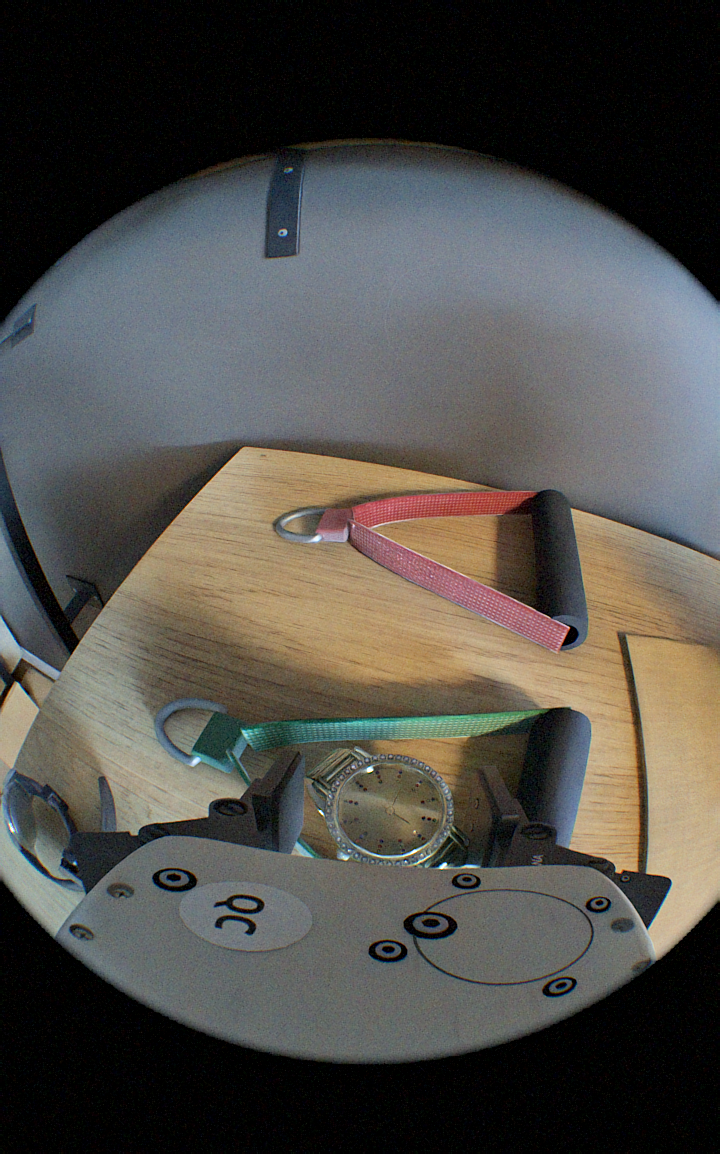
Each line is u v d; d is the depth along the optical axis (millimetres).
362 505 297
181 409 400
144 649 240
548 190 151
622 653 246
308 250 260
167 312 319
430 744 209
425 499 306
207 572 283
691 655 239
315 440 393
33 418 449
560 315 250
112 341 349
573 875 68
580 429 312
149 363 366
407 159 164
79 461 488
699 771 181
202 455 437
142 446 447
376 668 238
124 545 582
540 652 247
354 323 304
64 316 318
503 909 58
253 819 102
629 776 191
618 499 341
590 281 216
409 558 267
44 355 365
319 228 242
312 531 312
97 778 183
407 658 243
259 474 361
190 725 210
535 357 283
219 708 207
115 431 439
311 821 182
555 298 241
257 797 112
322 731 198
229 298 304
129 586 273
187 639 246
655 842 158
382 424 365
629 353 248
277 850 113
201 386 377
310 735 200
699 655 238
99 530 577
